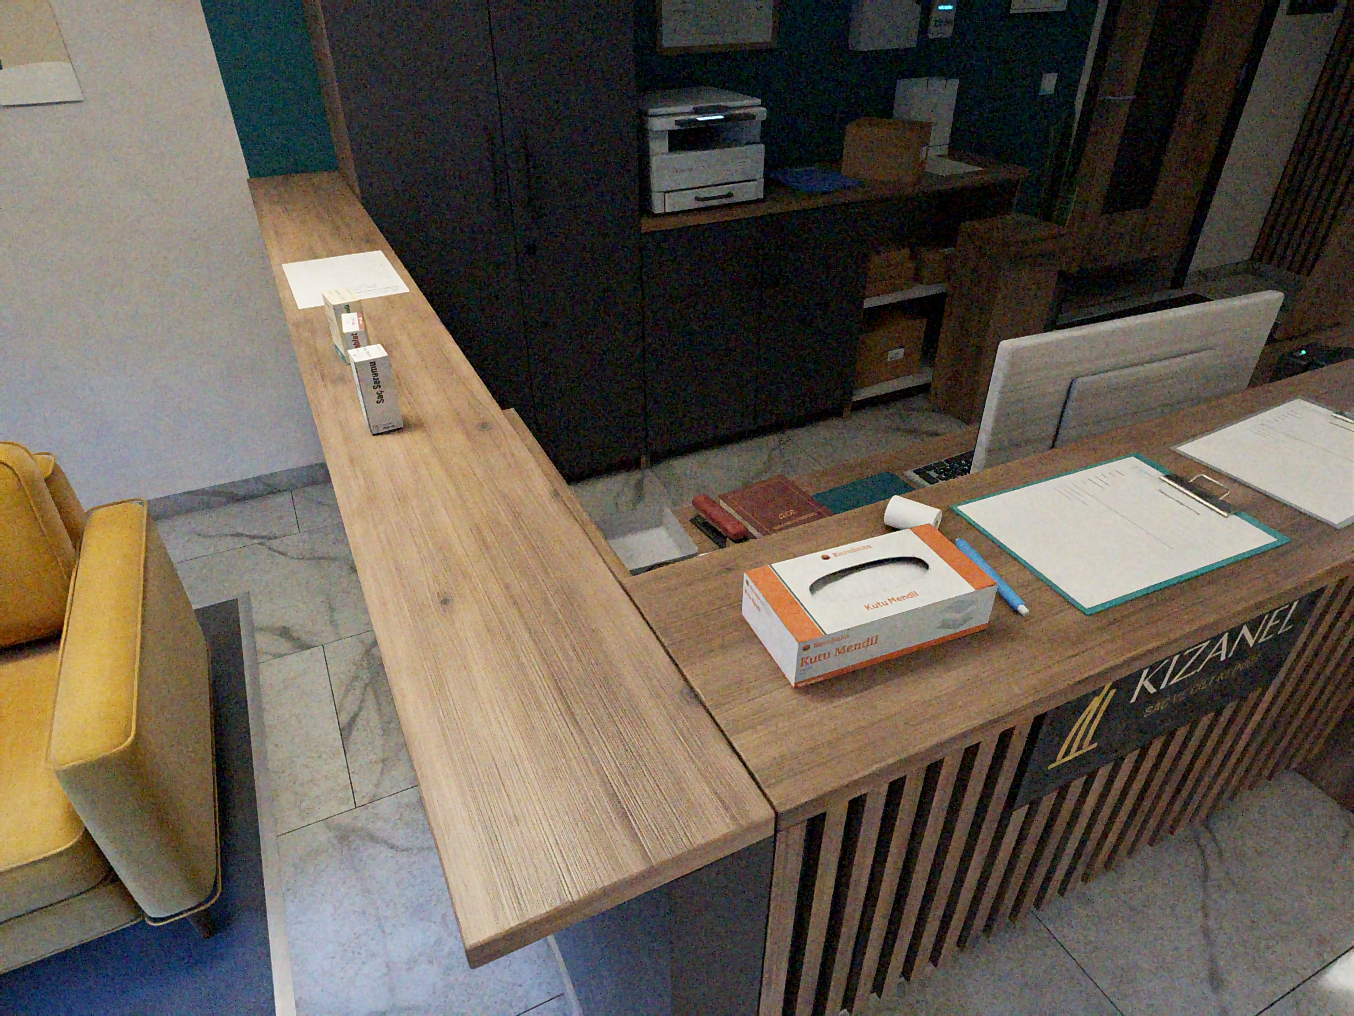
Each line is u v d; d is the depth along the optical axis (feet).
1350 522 3.352
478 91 7.302
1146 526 3.331
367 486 3.615
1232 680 4.693
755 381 10.285
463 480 3.651
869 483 5.496
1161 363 4.234
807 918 3.923
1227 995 5.205
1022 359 3.904
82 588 5.270
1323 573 3.116
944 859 4.246
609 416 9.614
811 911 3.862
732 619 2.909
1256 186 14.927
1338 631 5.079
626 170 8.234
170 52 7.438
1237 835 6.122
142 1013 5.132
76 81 7.243
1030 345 3.879
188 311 8.544
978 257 10.266
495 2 7.015
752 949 2.629
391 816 6.281
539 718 2.547
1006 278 10.109
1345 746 6.187
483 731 2.506
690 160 8.595
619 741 2.474
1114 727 4.296
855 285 10.203
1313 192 14.675
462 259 7.979
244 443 9.467
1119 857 5.469
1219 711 4.938
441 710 2.575
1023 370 3.945
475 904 2.061
